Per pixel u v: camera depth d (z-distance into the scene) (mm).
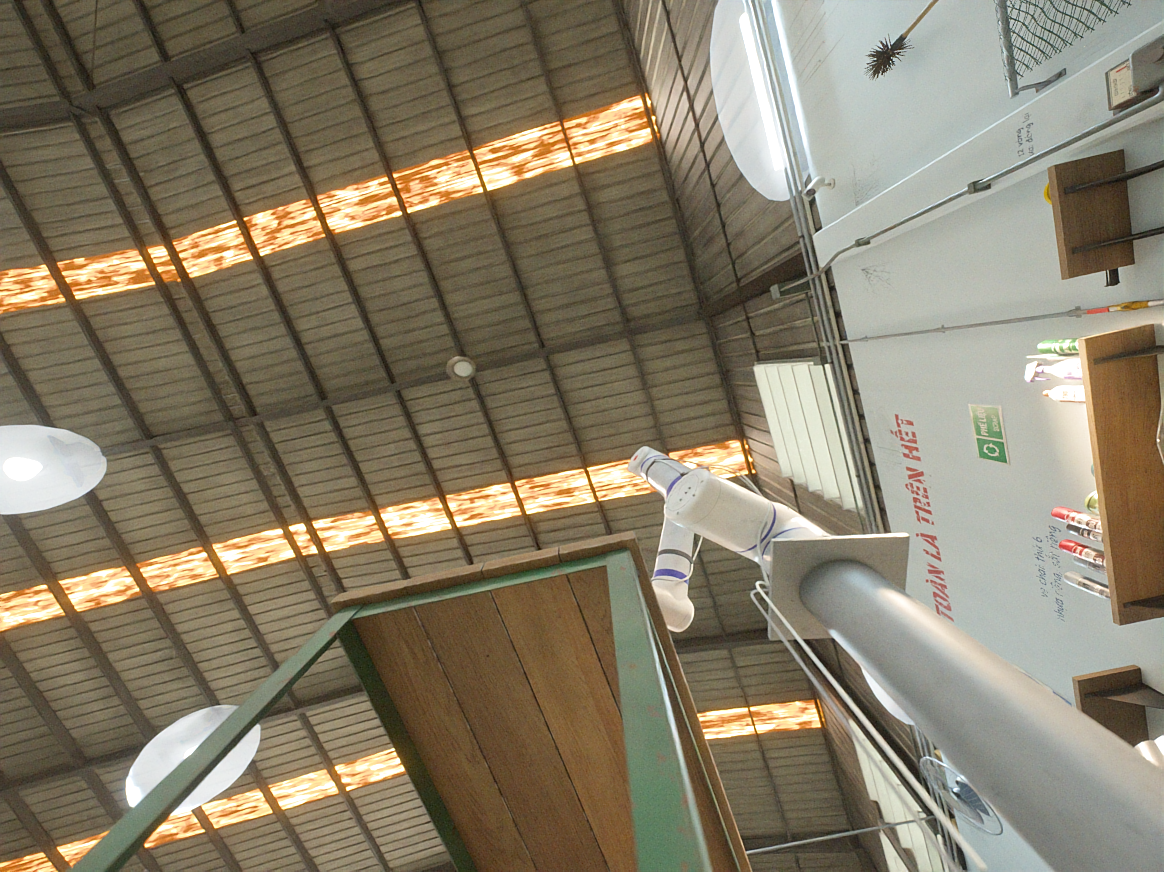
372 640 775
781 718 7143
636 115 5387
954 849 3527
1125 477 1349
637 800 312
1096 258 1254
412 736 814
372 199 5889
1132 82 1043
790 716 7096
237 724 501
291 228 6086
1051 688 2068
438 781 834
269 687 563
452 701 801
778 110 2520
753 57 2700
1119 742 348
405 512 6904
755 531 807
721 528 808
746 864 884
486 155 5658
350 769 7880
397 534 7021
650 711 388
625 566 679
